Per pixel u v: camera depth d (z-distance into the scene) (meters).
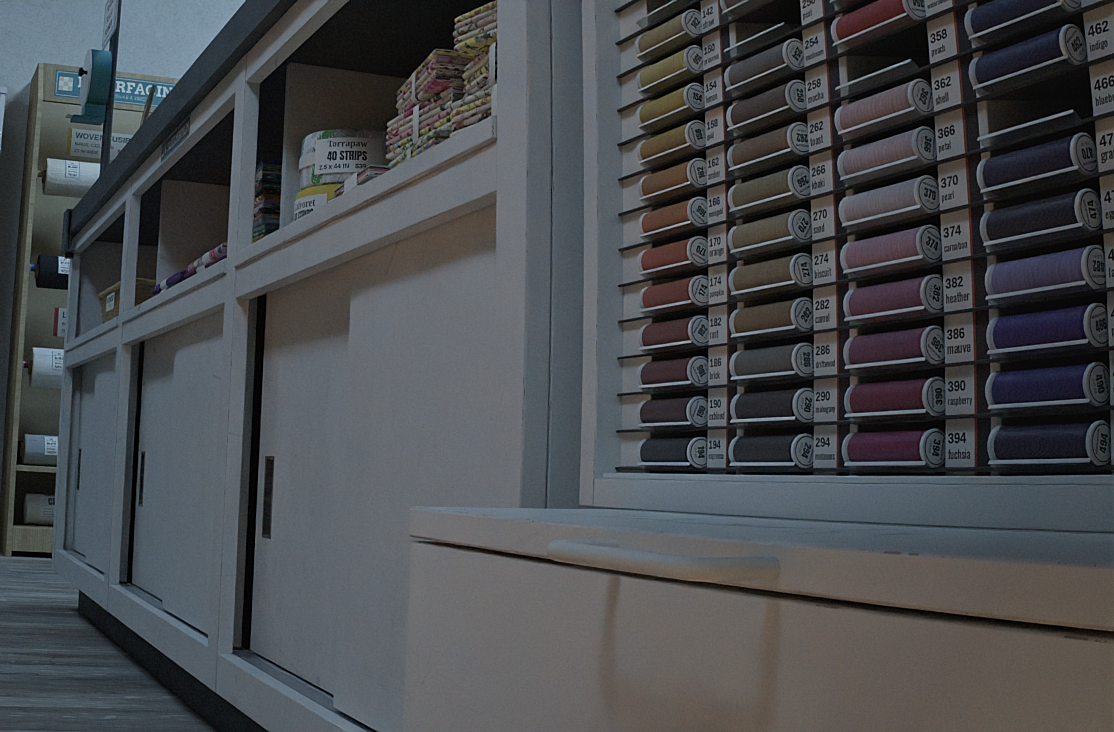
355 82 1.635
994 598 0.304
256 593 1.488
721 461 0.678
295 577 1.356
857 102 0.582
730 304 0.684
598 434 0.777
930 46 0.545
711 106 0.711
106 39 3.087
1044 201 0.465
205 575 1.641
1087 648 0.274
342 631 1.147
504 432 0.834
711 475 0.665
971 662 0.311
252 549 1.999
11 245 4.678
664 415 0.718
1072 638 0.279
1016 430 0.469
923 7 0.551
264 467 1.504
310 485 1.338
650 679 0.459
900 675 0.336
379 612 1.068
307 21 1.350
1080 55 0.457
